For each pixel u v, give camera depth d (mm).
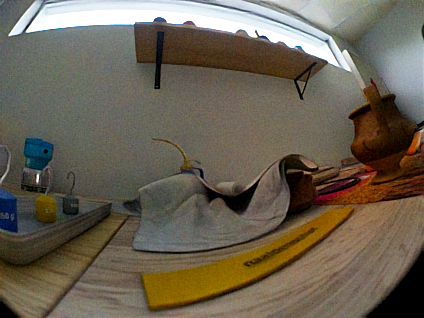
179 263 90
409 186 73
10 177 392
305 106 838
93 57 682
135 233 152
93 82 634
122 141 570
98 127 569
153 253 106
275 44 641
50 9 951
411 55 779
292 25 1399
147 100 654
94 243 110
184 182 235
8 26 646
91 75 644
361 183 195
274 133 717
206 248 112
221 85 758
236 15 1291
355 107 1010
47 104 549
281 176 183
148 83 685
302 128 768
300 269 56
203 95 716
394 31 940
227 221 168
